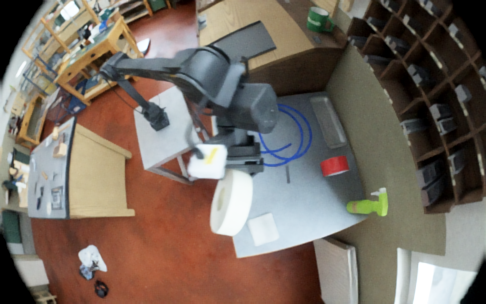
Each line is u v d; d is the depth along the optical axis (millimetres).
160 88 1908
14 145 1085
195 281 1295
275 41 559
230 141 253
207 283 1289
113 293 1188
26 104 1335
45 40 1366
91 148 1052
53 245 1297
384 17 255
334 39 510
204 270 1329
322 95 745
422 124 254
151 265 1335
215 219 329
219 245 1397
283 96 749
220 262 1351
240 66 228
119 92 1968
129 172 1617
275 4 609
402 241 380
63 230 1398
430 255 257
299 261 1323
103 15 1278
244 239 590
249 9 665
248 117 223
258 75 620
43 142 804
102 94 2007
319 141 682
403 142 374
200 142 874
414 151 251
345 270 686
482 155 83
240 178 300
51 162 731
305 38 513
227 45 647
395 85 299
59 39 919
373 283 514
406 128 252
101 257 1329
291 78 668
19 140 1204
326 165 573
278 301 1211
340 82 640
